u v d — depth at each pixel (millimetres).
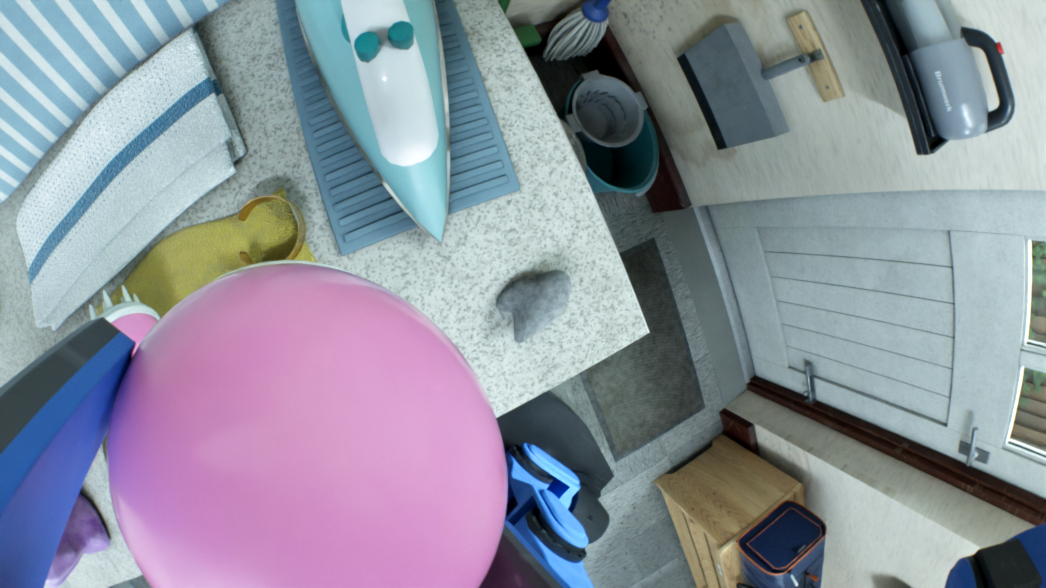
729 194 980
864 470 887
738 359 1530
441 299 320
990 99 256
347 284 56
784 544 927
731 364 1523
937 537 576
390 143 204
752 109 676
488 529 56
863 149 538
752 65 623
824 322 1075
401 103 173
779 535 967
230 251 269
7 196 158
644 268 1355
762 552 947
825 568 1151
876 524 820
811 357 1196
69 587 189
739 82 665
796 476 1199
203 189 241
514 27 935
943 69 257
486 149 304
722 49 650
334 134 274
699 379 1491
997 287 453
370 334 50
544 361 349
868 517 854
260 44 244
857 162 566
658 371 1429
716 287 1449
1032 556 56
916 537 654
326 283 53
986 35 187
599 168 1268
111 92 180
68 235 196
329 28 197
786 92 637
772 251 1181
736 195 956
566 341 351
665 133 1094
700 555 1388
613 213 1306
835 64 494
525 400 350
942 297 621
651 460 1494
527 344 343
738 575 1095
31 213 171
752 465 1312
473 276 324
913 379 778
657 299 1384
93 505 241
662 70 943
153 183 221
